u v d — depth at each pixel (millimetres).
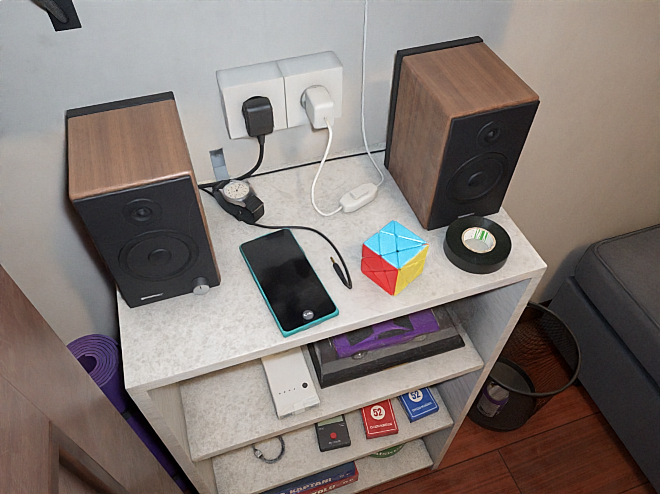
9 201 708
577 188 1146
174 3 586
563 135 990
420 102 607
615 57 878
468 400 974
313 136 795
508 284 728
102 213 492
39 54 580
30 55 578
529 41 792
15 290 355
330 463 1018
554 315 1270
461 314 904
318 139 802
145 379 560
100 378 819
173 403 735
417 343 873
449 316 914
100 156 507
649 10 823
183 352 581
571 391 1447
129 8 574
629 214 1316
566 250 1353
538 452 1341
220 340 591
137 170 494
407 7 683
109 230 510
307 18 650
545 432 1374
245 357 585
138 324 605
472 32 746
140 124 540
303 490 1160
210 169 778
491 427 1357
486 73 601
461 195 653
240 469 1011
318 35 672
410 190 703
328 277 648
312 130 785
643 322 1139
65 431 380
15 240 760
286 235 681
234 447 785
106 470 450
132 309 618
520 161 1008
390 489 1283
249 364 863
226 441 782
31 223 747
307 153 816
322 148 819
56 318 915
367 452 1032
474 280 645
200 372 578
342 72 725
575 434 1370
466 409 1013
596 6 783
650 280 1178
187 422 800
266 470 1010
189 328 601
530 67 832
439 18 711
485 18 735
